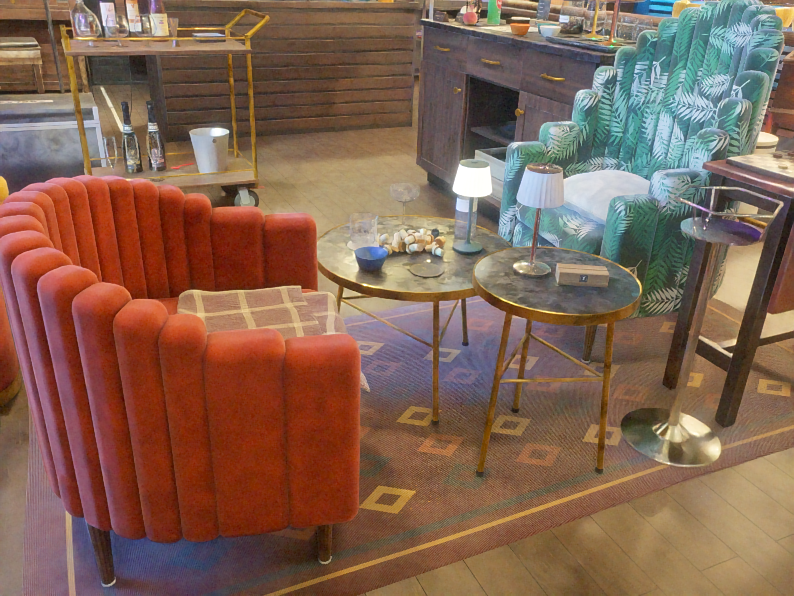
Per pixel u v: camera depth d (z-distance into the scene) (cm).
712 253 174.5
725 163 193.1
